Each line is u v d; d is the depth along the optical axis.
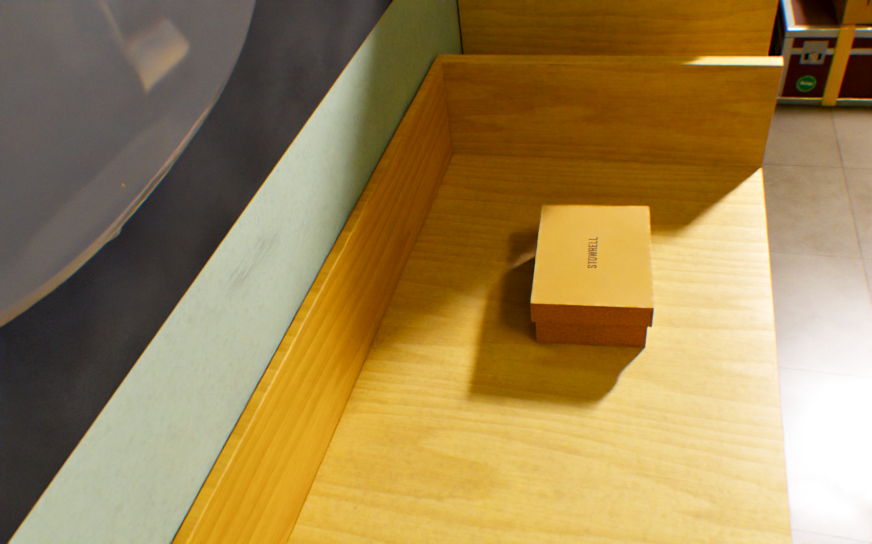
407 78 0.872
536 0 1.009
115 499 0.437
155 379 0.463
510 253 0.873
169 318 0.472
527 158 1.014
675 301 0.783
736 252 0.825
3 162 0.203
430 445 0.689
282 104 0.555
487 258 0.872
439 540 0.618
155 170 0.263
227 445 0.545
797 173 1.641
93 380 0.388
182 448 0.498
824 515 1.062
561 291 0.729
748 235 0.843
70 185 0.226
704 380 0.703
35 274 0.216
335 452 0.697
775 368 0.703
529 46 1.057
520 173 0.990
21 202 0.210
